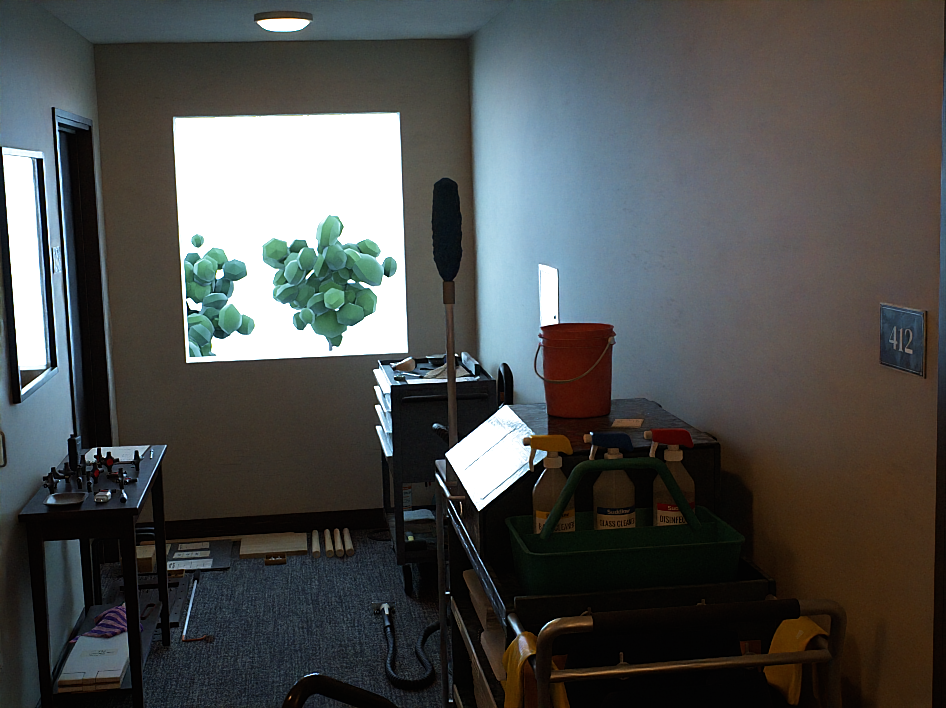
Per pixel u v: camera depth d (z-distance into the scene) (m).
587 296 4.121
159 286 6.461
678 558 2.398
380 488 6.735
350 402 6.659
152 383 6.515
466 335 6.696
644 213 3.416
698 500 2.686
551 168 4.591
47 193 4.903
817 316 2.318
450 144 6.565
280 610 5.493
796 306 2.413
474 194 6.520
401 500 5.551
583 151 4.085
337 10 5.319
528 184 5.044
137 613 4.154
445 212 3.411
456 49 6.511
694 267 3.013
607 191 3.801
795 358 2.429
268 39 6.304
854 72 2.123
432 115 6.536
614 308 3.782
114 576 6.044
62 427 4.991
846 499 2.230
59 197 5.114
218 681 4.724
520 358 5.403
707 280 2.923
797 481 2.447
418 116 6.527
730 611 2.043
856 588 2.206
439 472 3.477
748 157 2.628
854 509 2.200
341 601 5.588
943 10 1.829
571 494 2.484
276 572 6.034
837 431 2.255
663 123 3.207
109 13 5.212
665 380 3.292
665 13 3.149
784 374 2.488
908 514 2.004
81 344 6.084
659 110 3.236
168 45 6.325
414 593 5.668
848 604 2.242
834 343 2.250
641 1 3.353
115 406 6.467
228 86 6.387
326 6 5.189
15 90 4.404
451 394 3.498
